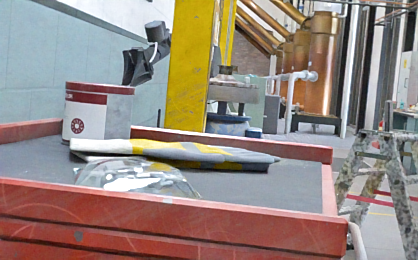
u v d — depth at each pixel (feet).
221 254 1.787
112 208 1.818
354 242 2.934
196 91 4.907
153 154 2.982
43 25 6.750
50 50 7.075
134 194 1.818
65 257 1.854
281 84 86.648
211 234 1.788
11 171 2.544
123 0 10.900
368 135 13.440
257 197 2.484
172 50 4.895
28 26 6.291
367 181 14.865
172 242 1.803
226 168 3.157
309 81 51.517
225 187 2.643
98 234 1.826
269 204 2.364
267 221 1.769
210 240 1.793
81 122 3.449
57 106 7.552
